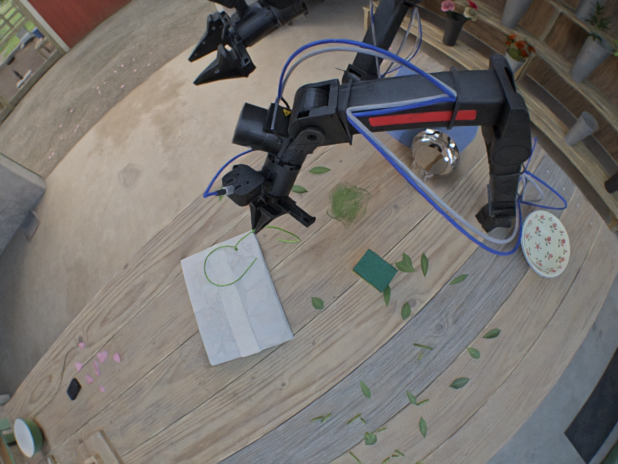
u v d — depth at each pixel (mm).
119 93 2227
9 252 1867
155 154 1880
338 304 570
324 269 595
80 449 481
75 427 520
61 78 2695
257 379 539
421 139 650
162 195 1758
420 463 436
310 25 2152
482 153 634
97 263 1673
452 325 527
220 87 2005
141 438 508
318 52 225
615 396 946
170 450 496
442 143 641
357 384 516
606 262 498
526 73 1668
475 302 534
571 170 1479
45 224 1872
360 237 607
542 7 1196
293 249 616
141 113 2058
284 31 2159
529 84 1741
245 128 338
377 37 495
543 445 987
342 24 2116
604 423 906
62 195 1933
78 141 2115
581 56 950
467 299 538
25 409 540
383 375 515
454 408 470
